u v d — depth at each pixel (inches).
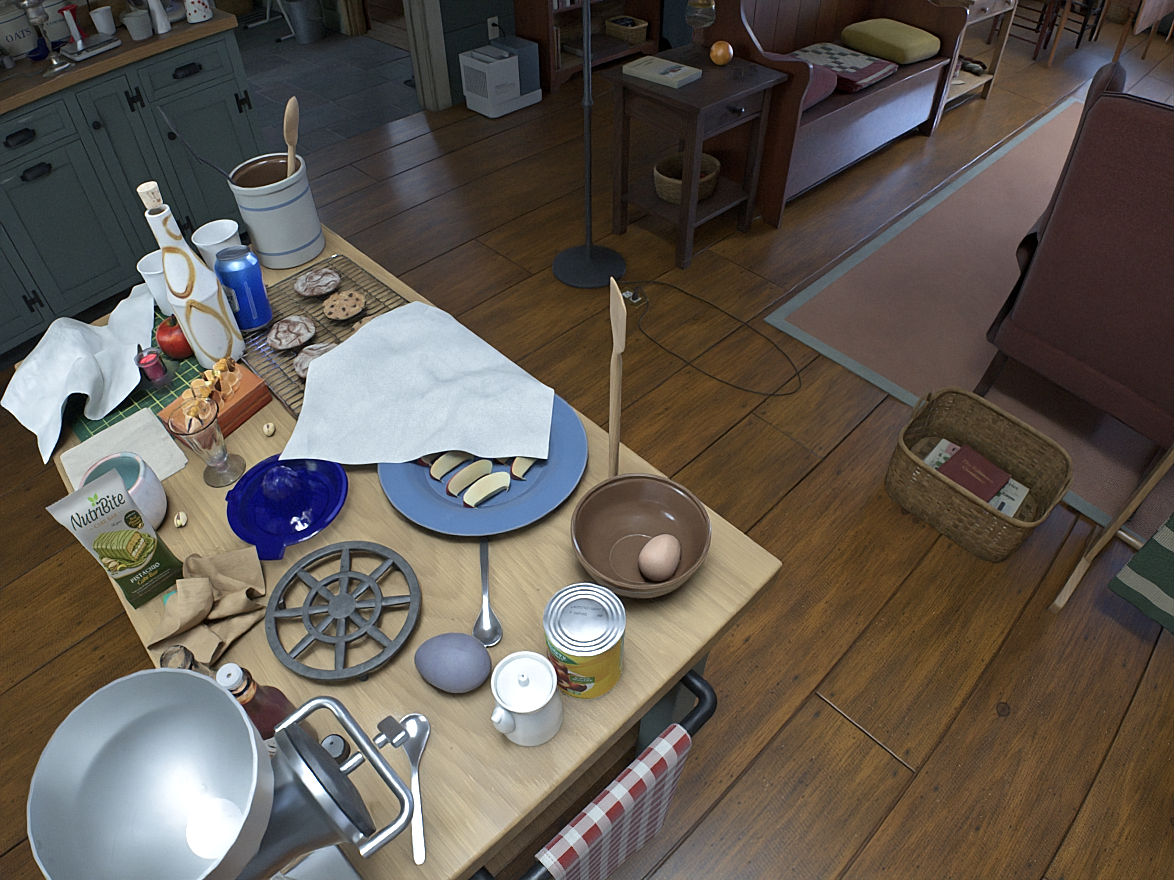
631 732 50.60
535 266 105.96
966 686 61.62
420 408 36.85
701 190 102.98
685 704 42.02
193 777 15.94
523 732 25.20
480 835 24.07
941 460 77.99
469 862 23.49
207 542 32.49
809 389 87.83
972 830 53.03
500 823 24.36
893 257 107.43
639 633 29.38
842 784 56.31
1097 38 200.91
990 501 73.85
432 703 27.39
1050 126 146.75
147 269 42.99
